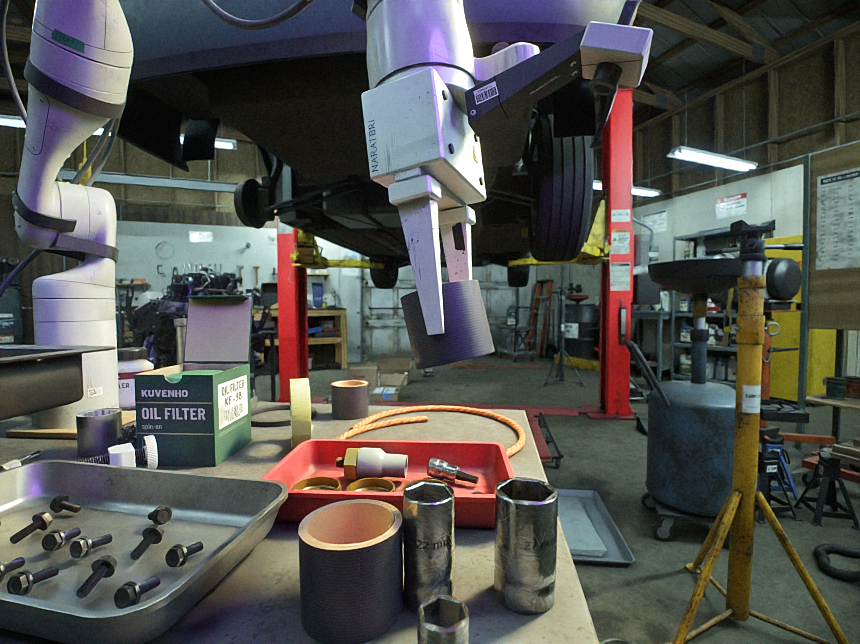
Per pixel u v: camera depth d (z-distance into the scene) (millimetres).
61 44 419
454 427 579
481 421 609
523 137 1339
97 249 553
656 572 1484
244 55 1008
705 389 1653
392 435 544
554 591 230
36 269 5528
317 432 558
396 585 218
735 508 1180
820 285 2611
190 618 220
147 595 224
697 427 1601
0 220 5360
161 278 6070
